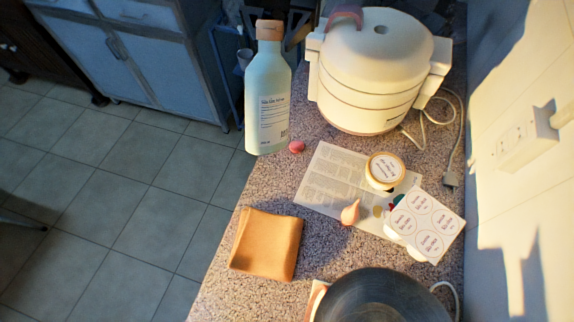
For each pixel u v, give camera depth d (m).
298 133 0.841
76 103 2.063
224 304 0.615
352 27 0.657
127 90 1.778
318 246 0.671
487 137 0.695
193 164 1.769
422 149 0.777
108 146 1.859
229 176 1.718
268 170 0.780
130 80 1.665
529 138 0.477
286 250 0.642
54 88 2.149
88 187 1.709
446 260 0.646
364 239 0.676
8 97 2.116
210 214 1.598
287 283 0.632
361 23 0.635
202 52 1.346
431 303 0.412
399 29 0.645
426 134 0.825
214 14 1.360
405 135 0.825
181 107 1.740
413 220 0.632
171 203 1.639
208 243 1.515
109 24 1.298
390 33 0.637
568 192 0.415
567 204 0.411
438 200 0.721
